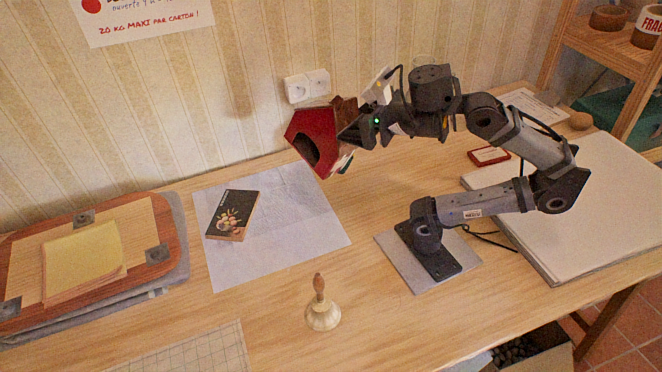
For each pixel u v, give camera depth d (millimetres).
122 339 936
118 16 970
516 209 871
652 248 987
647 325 1650
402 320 919
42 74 992
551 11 1437
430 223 917
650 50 1246
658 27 1201
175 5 998
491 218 1101
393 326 911
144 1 969
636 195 1086
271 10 1089
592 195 1097
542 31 1481
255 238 1114
